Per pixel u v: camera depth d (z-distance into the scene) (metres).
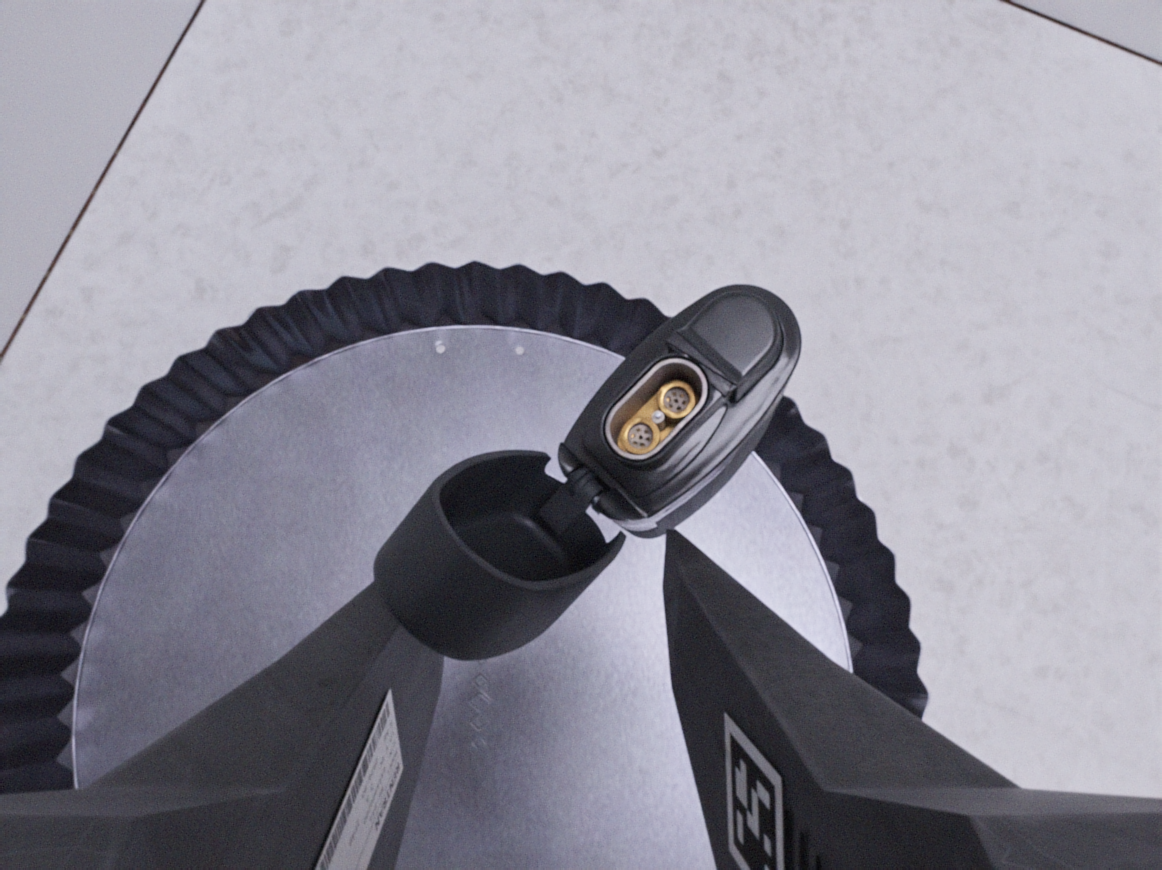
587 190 0.313
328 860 0.079
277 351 0.286
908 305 0.309
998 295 0.311
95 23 0.276
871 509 0.260
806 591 0.289
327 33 0.321
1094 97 0.327
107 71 0.290
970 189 0.318
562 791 0.275
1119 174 0.321
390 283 0.277
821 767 0.073
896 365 0.305
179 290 0.302
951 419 0.302
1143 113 0.326
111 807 0.055
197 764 0.073
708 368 0.113
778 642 0.093
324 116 0.315
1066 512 0.298
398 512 0.289
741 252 0.311
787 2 0.330
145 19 0.297
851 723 0.079
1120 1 0.313
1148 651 0.290
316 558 0.286
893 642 0.266
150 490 0.288
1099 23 0.326
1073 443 0.302
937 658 0.288
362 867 0.089
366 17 0.323
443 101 0.318
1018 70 0.328
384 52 0.321
